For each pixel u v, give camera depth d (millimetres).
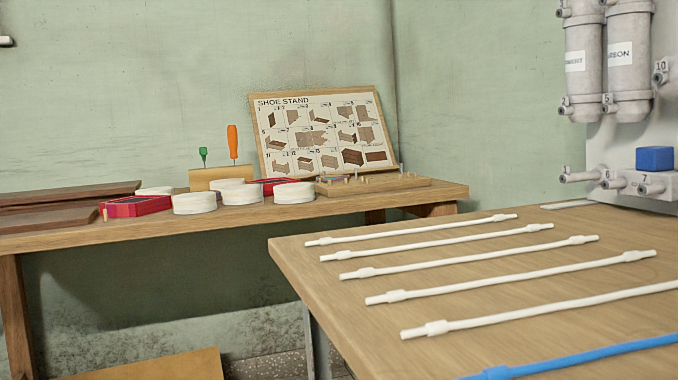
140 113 1819
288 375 2047
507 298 500
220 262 1943
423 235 771
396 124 2068
